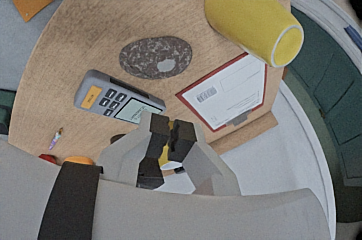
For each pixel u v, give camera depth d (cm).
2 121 73.7
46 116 22.8
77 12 10.6
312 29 49.0
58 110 22.7
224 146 58.5
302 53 86.0
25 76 14.1
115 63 18.5
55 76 16.7
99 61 17.4
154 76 20.4
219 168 5.3
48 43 12.2
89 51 15.6
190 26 15.8
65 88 19.3
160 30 15.7
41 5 45.5
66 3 9.1
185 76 24.1
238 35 10.9
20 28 49.9
